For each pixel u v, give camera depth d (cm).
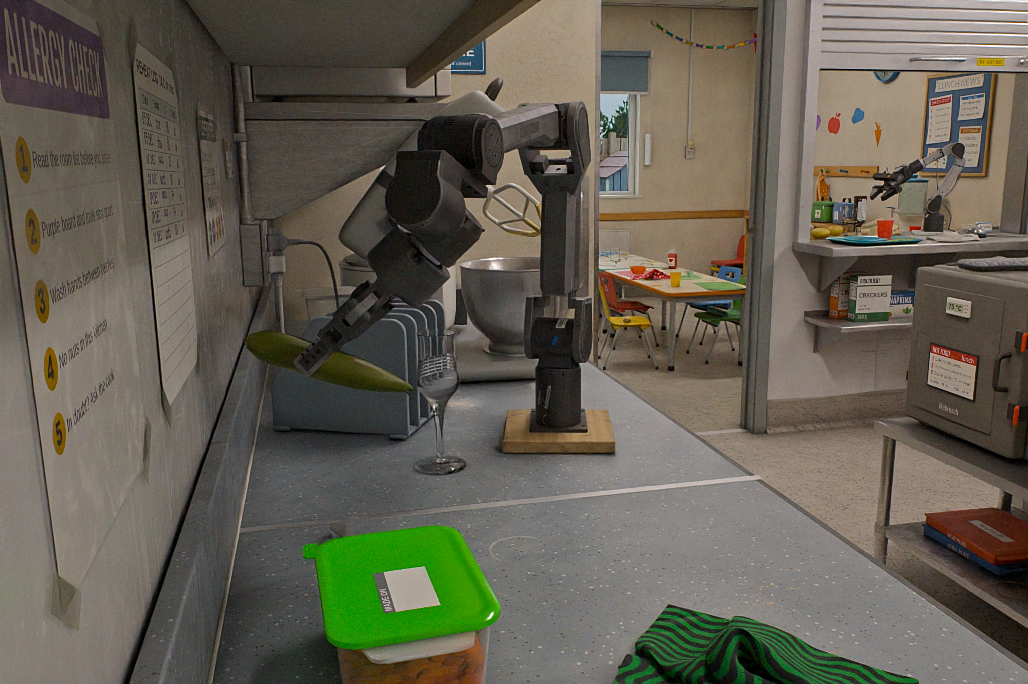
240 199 150.6
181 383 75.0
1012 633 236.7
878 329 381.9
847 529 304.1
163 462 65.4
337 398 121.1
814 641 69.0
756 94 389.8
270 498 99.7
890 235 391.8
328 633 57.2
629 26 774.9
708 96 805.2
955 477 352.3
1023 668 65.1
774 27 373.5
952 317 240.0
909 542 257.0
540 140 102.0
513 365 149.9
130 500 53.6
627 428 124.4
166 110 75.2
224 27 107.6
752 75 805.7
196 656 59.7
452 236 81.6
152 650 50.7
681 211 819.6
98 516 45.1
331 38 118.1
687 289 533.7
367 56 138.4
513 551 85.5
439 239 80.9
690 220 825.1
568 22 229.8
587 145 111.0
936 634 69.8
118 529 50.1
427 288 84.3
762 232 392.3
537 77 230.7
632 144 808.0
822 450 386.6
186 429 77.5
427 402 127.1
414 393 122.7
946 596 257.0
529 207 237.1
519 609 74.4
